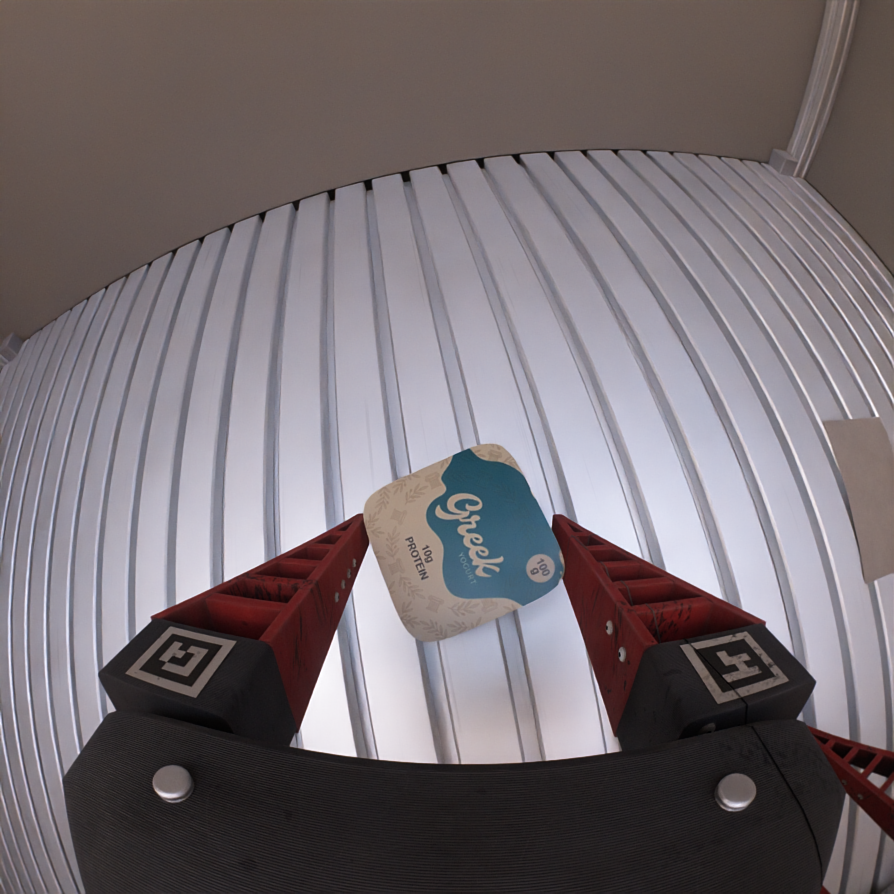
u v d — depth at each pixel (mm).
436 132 325
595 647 100
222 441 254
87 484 250
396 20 215
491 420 227
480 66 264
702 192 308
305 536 212
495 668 173
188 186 311
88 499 243
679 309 246
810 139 267
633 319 246
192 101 234
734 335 232
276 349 283
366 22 212
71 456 266
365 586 197
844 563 157
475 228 303
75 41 124
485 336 253
